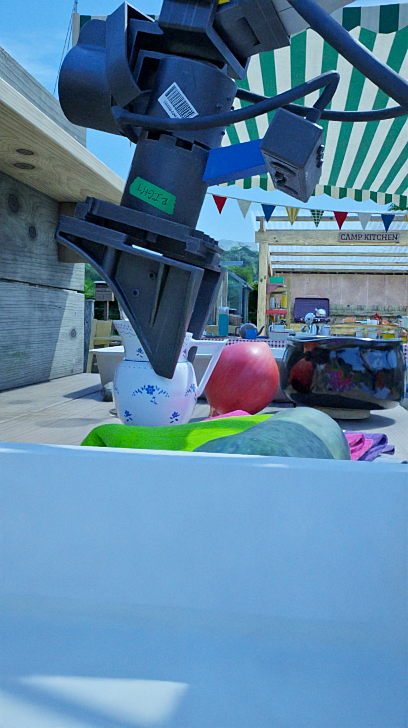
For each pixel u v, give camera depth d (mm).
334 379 560
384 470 157
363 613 154
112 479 165
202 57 426
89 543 164
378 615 153
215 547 160
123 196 416
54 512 166
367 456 384
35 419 547
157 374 409
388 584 153
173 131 394
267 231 7570
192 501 161
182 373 421
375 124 3819
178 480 162
